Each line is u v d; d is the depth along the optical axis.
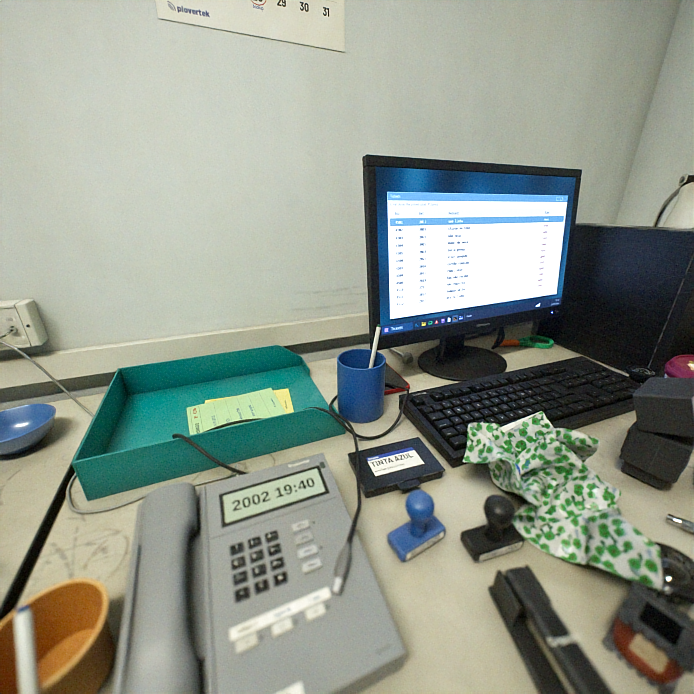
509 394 0.573
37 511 0.387
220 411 0.566
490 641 0.274
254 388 0.638
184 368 0.635
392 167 0.521
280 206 0.659
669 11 0.849
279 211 0.661
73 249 0.558
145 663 0.213
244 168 0.611
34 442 0.474
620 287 0.697
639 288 0.666
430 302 0.612
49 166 0.510
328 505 0.340
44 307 0.571
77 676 0.225
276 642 0.246
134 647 0.219
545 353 0.805
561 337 0.836
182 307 0.656
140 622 0.228
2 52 0.452
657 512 0.390
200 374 0.651
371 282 0.550
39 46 0.463
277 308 0.732
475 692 0.246
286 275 0.713
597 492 0.370
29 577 0.320
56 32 0.464
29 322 0.542
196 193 0.597
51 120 0.493
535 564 0.333
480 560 0.330
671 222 0.714
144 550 0.268
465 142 0.762
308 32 0.574
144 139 0.542
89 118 0.508
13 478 0.433
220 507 0.331
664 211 0.862
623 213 1.038
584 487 0.375
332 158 0.664
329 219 0.705
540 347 0.831
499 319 0.694
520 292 0.704
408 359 0.733
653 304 0.648
